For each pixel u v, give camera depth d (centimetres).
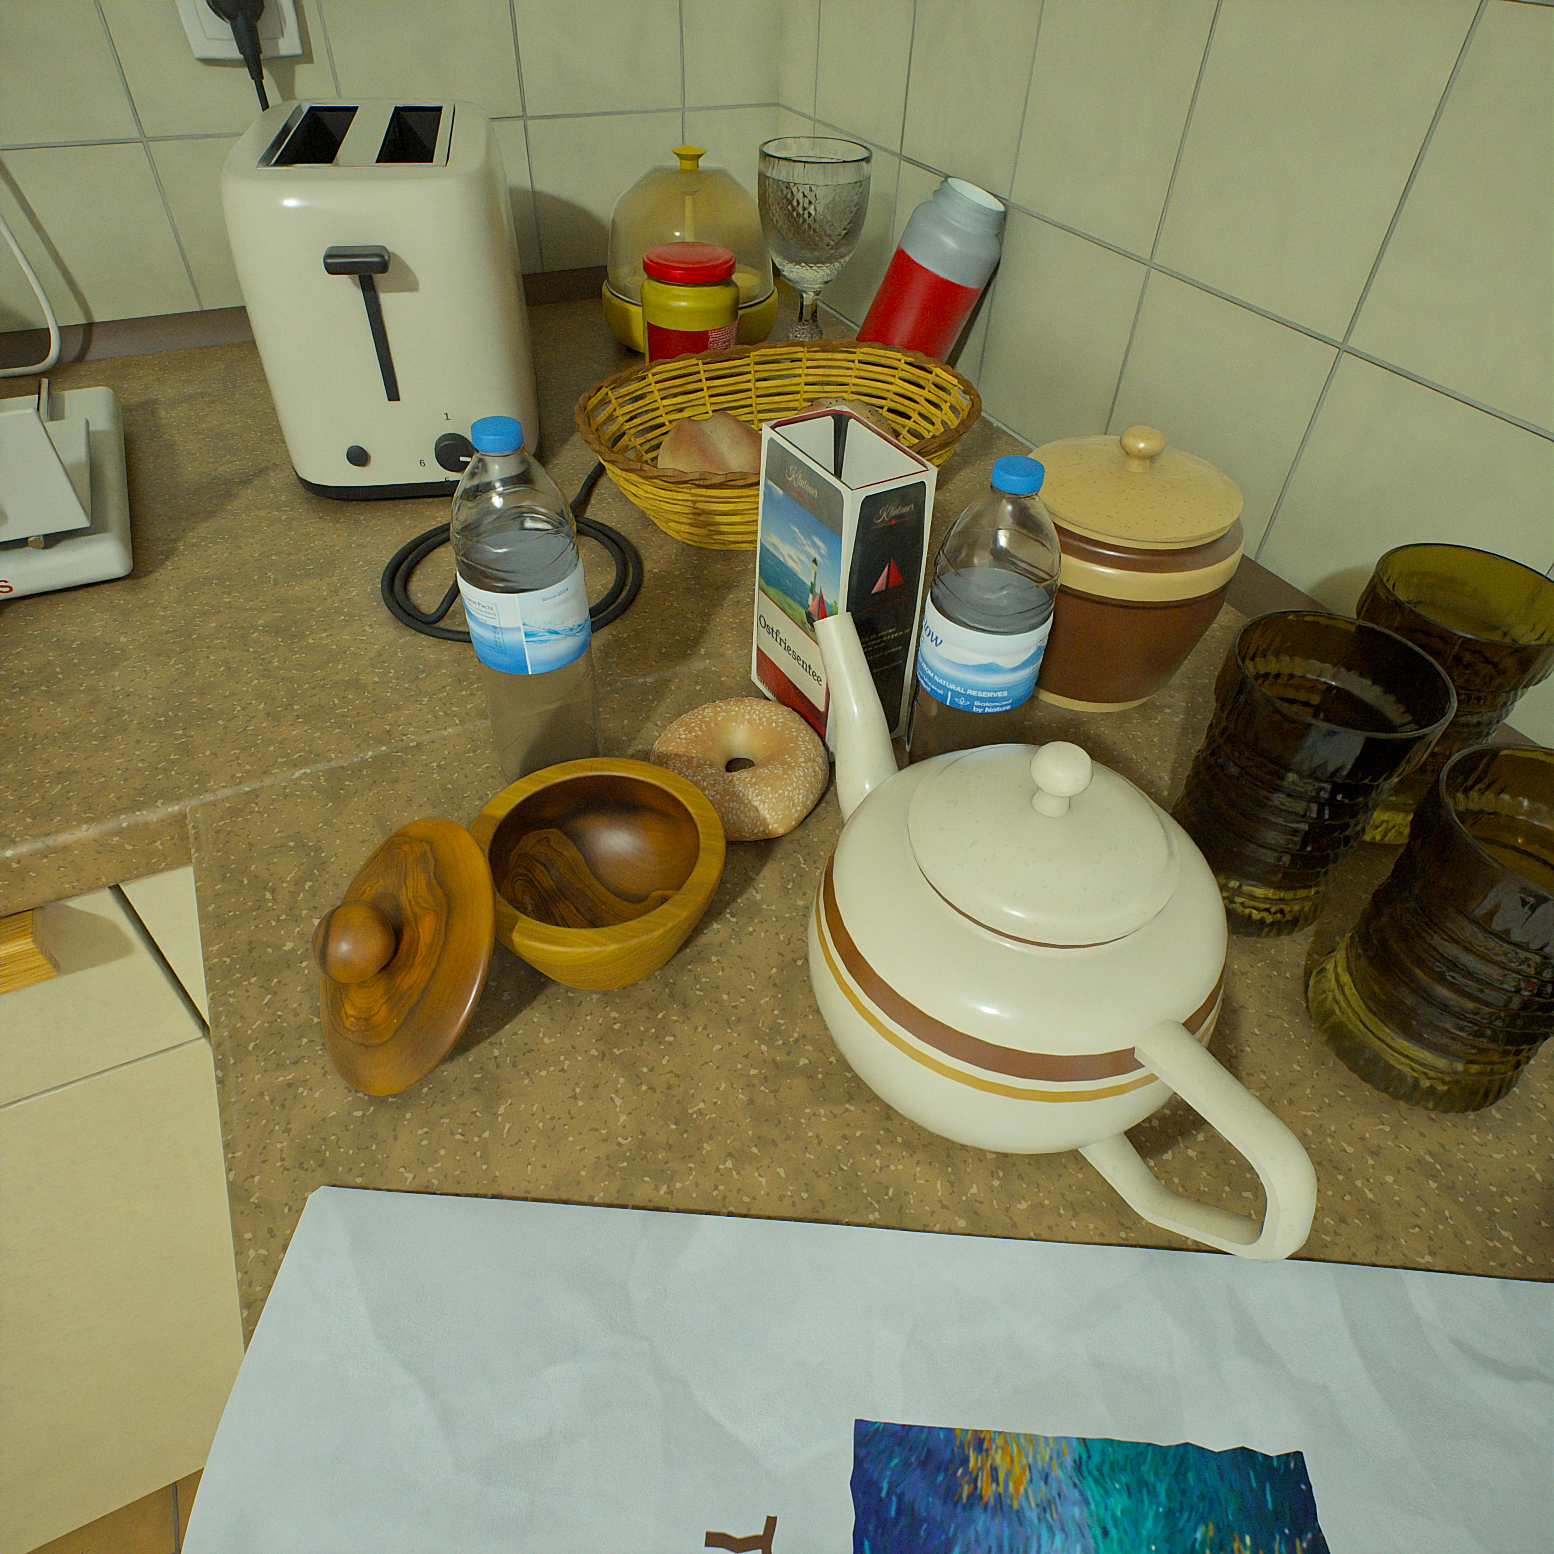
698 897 36.5
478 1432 28.6
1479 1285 32.6
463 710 52.2
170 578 60.1
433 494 67.3
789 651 49.2
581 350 88.7
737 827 44.8
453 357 61.9
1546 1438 29.5
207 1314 76.9
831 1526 27.4
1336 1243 33.6
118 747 49.2
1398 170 48.6
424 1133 35.3
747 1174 34.6
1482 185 45.6
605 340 90.7
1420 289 49.2
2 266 78.3
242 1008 38.7
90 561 57.2
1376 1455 29.1
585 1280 31.7
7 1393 71.7
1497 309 46.4
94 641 55.3
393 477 65.9
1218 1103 26.4
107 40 73.1
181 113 77.5
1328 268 53.0
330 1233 32.5
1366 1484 28.5
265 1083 36.5
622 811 42.7
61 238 78.9
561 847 42.4
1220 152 56.7
